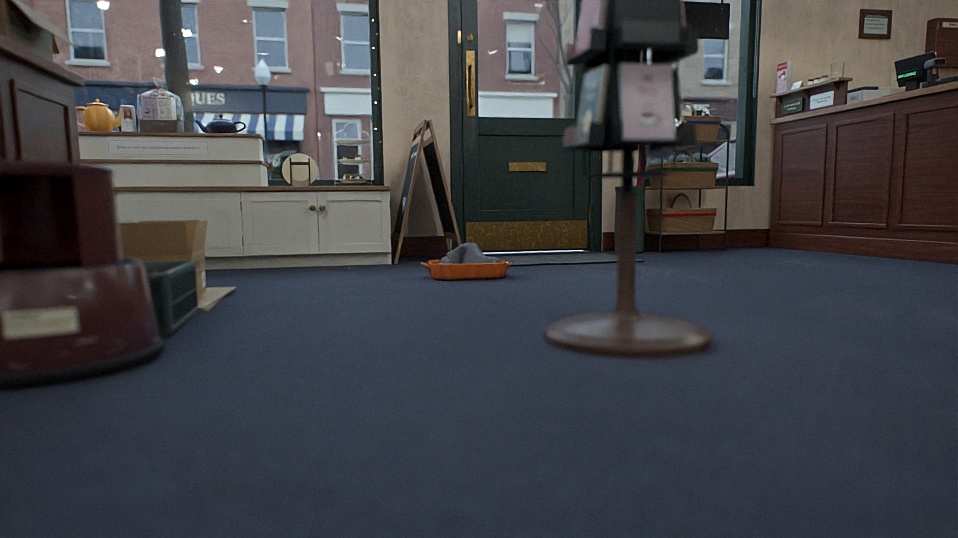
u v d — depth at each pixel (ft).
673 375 4.058
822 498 2.370
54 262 5.041
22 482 2.600
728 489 2.447
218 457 2.817
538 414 3.332
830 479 2.530
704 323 5.788
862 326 5.579
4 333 3.888
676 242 15.010
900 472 2.594
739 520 2.210
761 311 6.388
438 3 13.370
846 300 7.034
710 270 10.273
